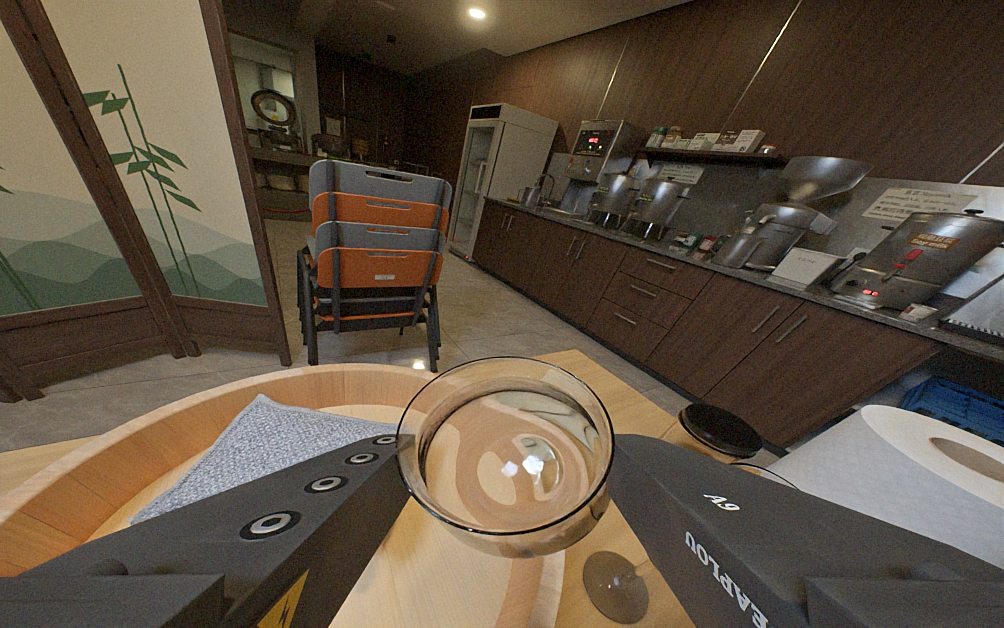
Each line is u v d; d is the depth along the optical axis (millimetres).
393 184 850
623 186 2018
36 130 772
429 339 1367
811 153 1586
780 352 1306
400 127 6066
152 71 754
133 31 710
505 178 2978
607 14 2237
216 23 699
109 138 837
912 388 1370
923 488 204
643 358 1833
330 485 67
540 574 208
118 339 1115
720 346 1489
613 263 1912
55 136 798
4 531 182
